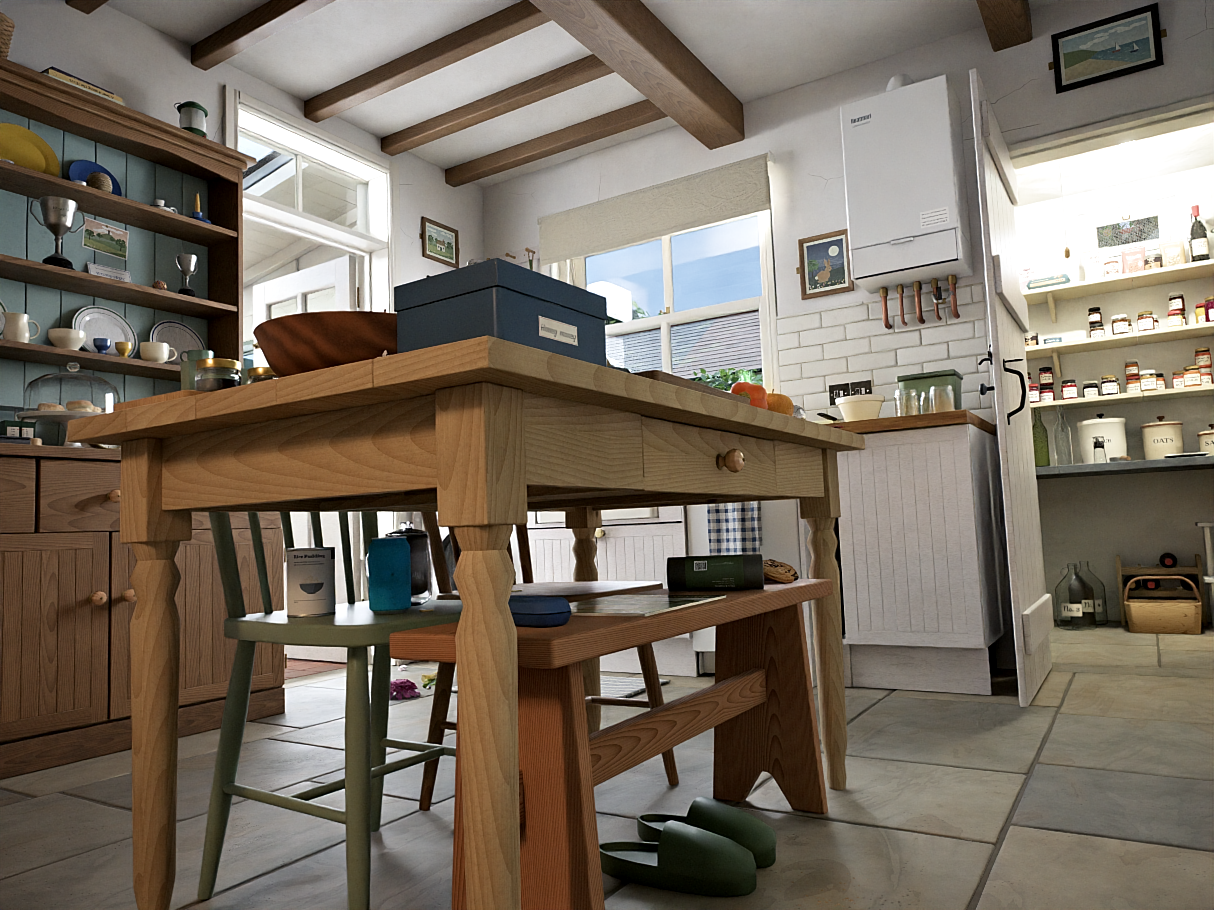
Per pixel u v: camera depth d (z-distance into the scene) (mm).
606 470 1098
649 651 1898
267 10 3002
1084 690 2726
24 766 2210
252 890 1406
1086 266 4485
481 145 4171
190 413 1077
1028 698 2480
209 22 3108
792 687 1705
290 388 974
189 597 2616
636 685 3072
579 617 1176
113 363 2734
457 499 896
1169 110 2979
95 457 2399
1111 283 4343
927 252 3133
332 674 3687
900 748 2121
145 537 1208
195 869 1508
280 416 1074
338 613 1405
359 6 3050
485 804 868
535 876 1044
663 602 1317
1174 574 4315
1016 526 2557
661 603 1301
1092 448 4330
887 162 3228
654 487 1202
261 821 1756
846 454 2933
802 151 3698
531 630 1039
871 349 3491
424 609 1378
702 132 3761
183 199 3151
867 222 3257
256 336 1143
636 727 1300
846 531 2920
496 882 863
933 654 2797
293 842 1625
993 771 1908
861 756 2069
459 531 898
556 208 4399
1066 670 3086
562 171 4391
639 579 3347
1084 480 4551
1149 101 3015
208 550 2681
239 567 2768
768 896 1304
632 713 2653
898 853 1452
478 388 888
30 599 2246
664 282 4185
